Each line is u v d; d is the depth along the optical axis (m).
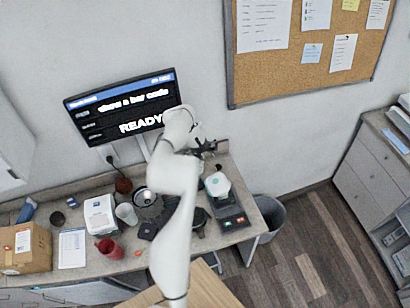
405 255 1.358
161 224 1.037
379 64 1.106
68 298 1.187
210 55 0.844
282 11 0.748
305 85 1.072
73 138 0.934
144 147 1.079
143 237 0.985
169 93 0.839
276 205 1.732
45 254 0.895
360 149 1.551
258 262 1.720
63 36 0.615
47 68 0.673
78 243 0.987
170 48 0.778
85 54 0.692
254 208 1.056
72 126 0.888
